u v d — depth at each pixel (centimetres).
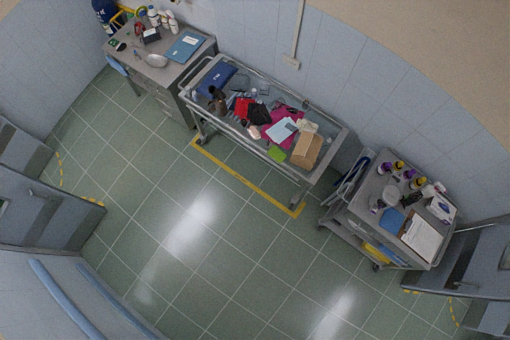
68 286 168.0
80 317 140.1
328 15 116.6
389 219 157.8
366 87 144.1
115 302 205.4
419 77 111.2
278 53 168.5
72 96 278.1
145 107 279.9
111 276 230.9
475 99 94.5
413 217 158.9
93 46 260.7
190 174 259.7
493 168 114.2
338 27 119.6
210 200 253.1
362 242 227.7
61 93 258.7
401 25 94.4
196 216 248.9
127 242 240.8
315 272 235.6
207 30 191.3
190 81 208.2
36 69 205.3
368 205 161.5
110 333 157.5
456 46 82.1
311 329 220.6
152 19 190.6
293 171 171.4
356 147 205.1
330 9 112.5
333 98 173.6
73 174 258.7
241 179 258.6
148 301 225.8
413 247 153.2
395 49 108.1
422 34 90.5
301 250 241.1
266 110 179.0
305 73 169.8
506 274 104.1
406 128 148.1
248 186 256.9
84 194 252.9
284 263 238.0
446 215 152.5
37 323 102.7
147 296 227.2
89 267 228.8
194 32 198.4
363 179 172.4
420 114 130.5
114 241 240.6
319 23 125.0
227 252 240.3
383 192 141.0
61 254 200.1
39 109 239.1
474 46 75.0
